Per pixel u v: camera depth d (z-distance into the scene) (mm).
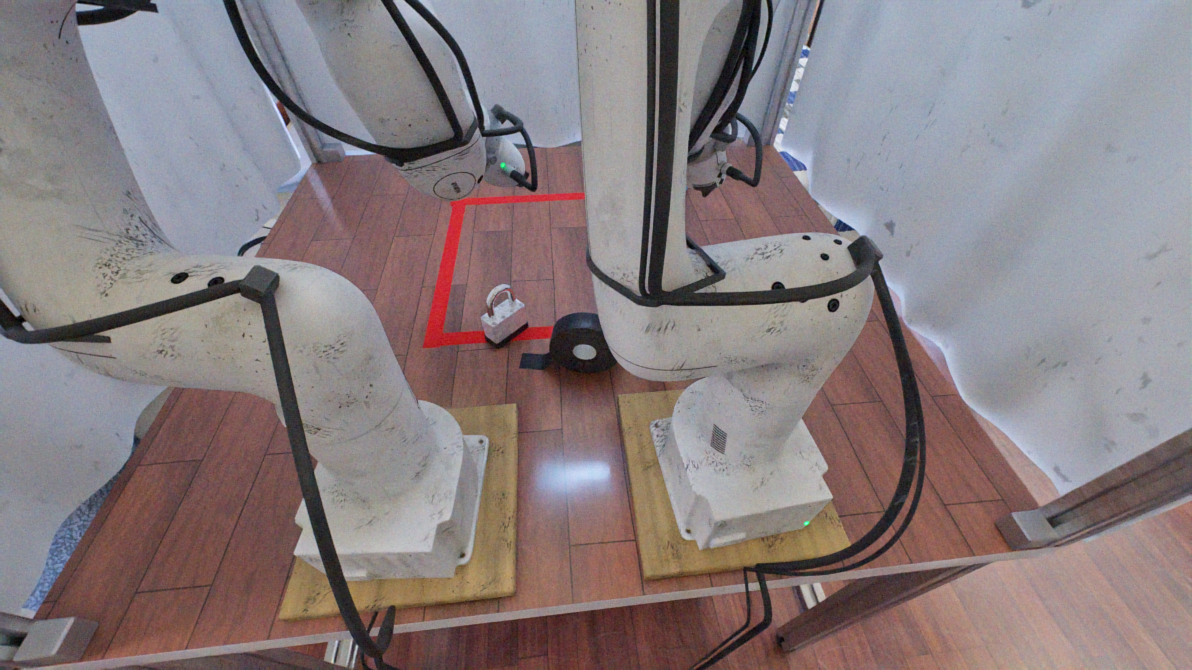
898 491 282
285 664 653
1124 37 384
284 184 1065
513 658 999
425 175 377
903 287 669
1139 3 375
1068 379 458
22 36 208
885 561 437
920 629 1046
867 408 550
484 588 403
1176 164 363
